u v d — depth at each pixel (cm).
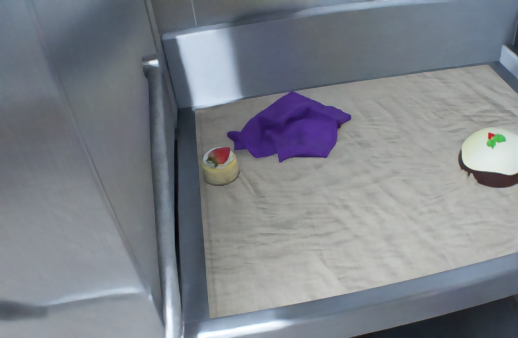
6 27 34.7
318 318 67.1
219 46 112.5
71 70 43.5
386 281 76.3
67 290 56.6
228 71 117.3
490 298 72.2
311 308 68.1
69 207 47.9
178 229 93.0
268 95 122.0
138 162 67.9
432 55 122.1
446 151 98.8
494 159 87.3
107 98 55.8
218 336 66.5
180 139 111.9
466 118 106.8
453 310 72.3
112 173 53.0
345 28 114.0
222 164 95.8
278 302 75.7
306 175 97.8
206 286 79.6
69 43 43.8
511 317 128.1
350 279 77.5
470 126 104.4
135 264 55.8
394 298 67.7
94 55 52.4
